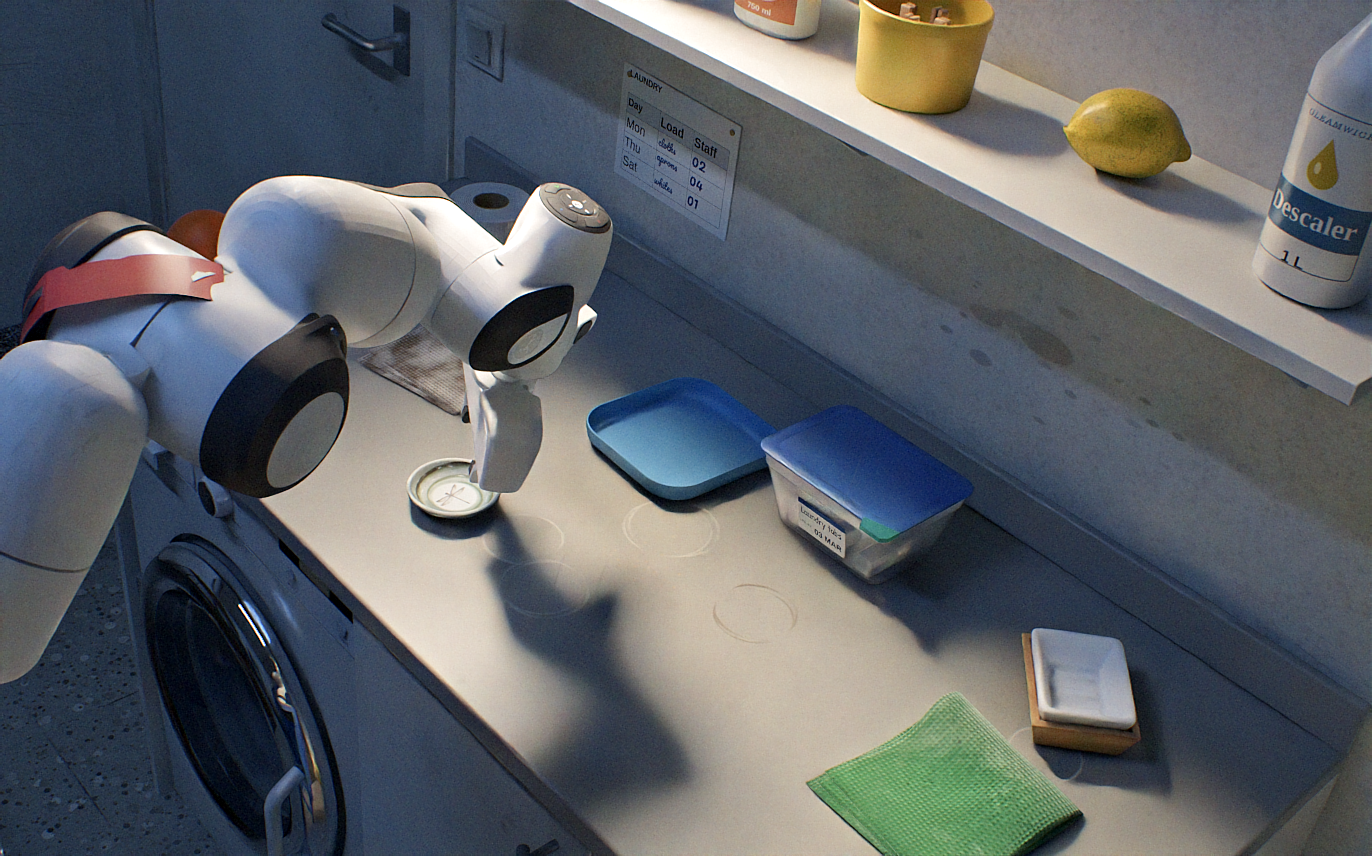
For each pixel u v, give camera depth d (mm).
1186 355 1444
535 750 1333
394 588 1485
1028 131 1368
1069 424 1577
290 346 915
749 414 1751
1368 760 1434
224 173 2889
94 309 909
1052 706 1405
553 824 1366
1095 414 1548
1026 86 1458
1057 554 1609
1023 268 1556
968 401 1671
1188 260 1192
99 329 905
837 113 1357
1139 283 1170
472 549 1544
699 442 1730
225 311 917
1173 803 1353
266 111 2679
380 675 1544
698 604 1511
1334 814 1483
